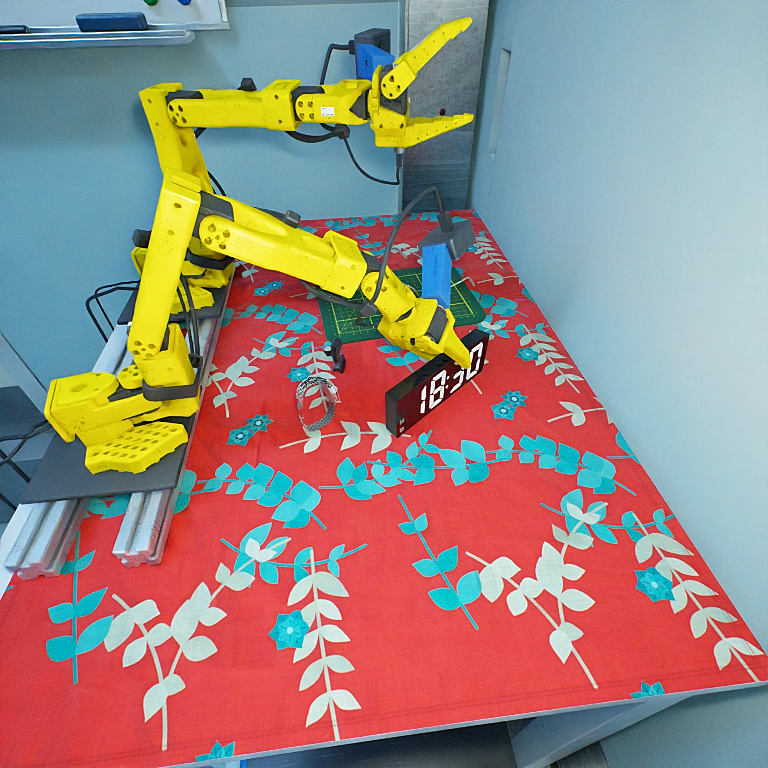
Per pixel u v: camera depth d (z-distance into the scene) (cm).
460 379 52.8
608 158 56.9
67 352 132.7
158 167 102.3
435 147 98.3
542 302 78.7
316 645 34.2
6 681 32.9
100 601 36.9
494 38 85.8
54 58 86.9
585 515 41.7
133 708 31.6
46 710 31.6
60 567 38.5
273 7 86.4
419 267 75.2
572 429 49.3
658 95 47.8
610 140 56.1
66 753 29.9
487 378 55.4
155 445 41.7
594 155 59.6
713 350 44.6
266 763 81.0
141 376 40.2
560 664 33.0
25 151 96.5
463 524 41.2
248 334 62.8
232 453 47.6
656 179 49.4
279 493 44.0
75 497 40.2
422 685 32.2
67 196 103.7
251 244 32.7
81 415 39.2
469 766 80.2
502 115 86.1
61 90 90.3
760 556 42.2
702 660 33.1
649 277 52.1
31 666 33.6
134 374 40.6
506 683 32.2
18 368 133.2
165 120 46.3
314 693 32.0
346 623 35.3
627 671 32.7
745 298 40.5
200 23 85.2
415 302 45.2
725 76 40.1
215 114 44.7
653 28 47.5
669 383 50.9
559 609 35.8
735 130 39.7
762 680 32.2
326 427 50.1
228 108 44.6
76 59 87.4
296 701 31.7
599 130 58.0
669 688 31.9
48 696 32.2
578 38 60.2
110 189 104.0
